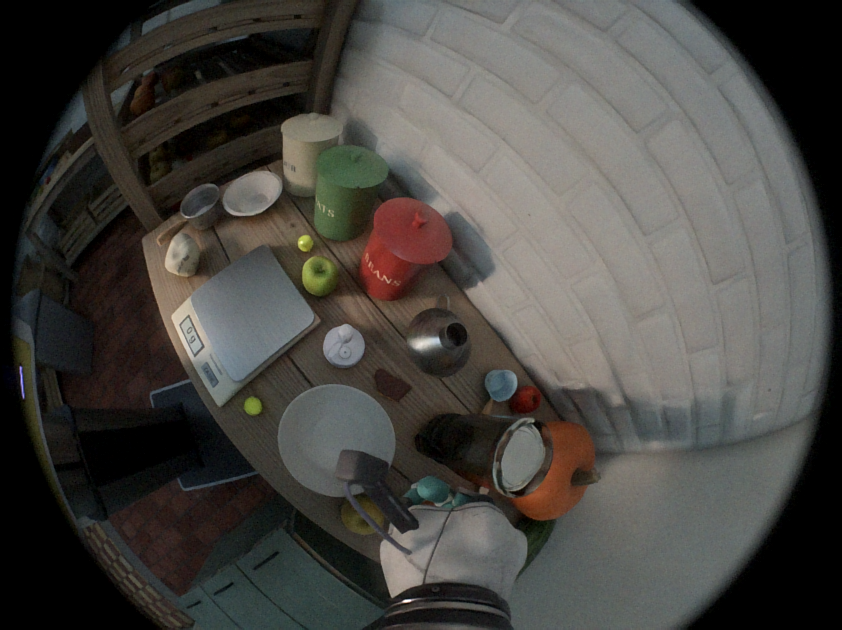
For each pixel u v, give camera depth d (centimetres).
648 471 30.8
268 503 70.4
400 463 35.3
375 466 10.4
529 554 27.9
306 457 28.1
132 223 74.2
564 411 51.7
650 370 28.3
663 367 25.7
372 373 38.8
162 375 73.1
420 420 39.4
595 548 24.9
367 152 33.9
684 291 18.6
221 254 32.8
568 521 37.4
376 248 32.3
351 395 32.1
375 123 37.6
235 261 31.4
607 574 16.4
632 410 34.9
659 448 31.4
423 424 39.3
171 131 17.0
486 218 37.3
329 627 18.9
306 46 26.9
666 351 24.3
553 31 10.4
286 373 32.9
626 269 24.7
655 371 27.3
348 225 39.9
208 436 62.6
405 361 41.8
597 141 18.0
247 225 36.5
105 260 57.2
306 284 34.9
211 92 17.8
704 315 16.8
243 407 28.1
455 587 5.1
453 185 37.2
